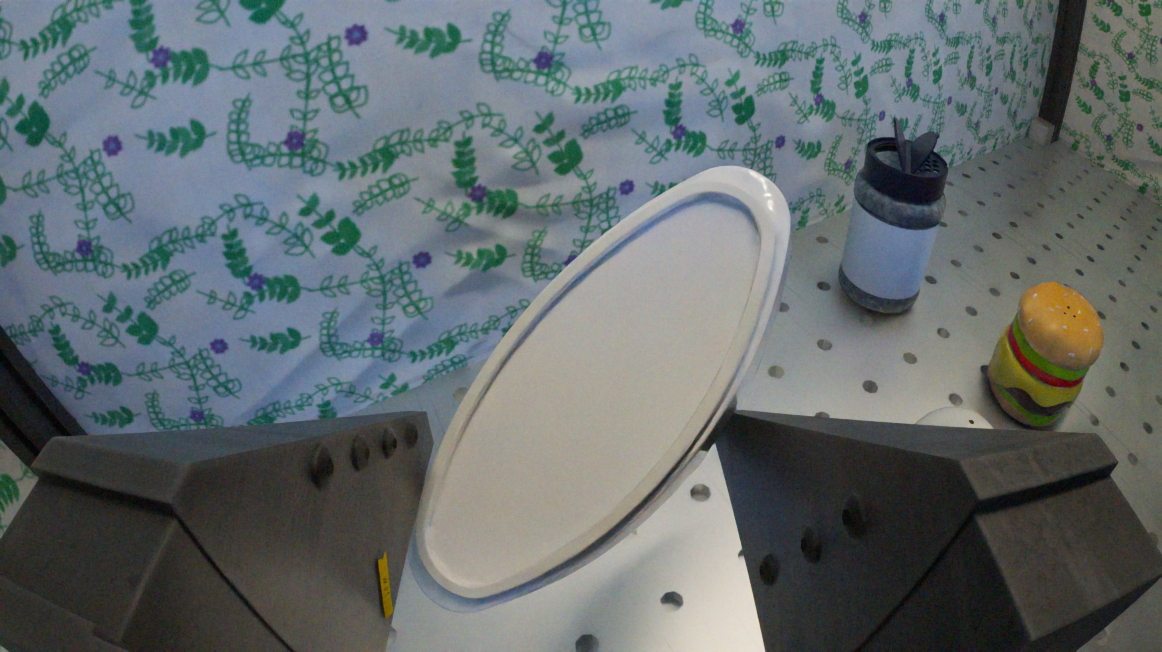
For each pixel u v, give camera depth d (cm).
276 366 33.9
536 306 12.4
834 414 34.2
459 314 38.6
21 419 21.4
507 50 28.9
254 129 24.8
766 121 40.4
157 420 31.1
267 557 5.3
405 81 27.4
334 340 35.0
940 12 41.1
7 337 21.4
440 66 27.8
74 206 21.0
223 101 23.1
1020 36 49.8
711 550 28.6
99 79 18.4
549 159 34.5
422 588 12.0
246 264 29.0
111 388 27.9
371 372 37.9
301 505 6.3
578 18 29.4
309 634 5.9
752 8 33.5
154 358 28.8
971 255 44.6
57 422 25.2
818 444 7.4
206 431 6.4
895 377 35.5
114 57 18.3
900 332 38.7
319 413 37.8
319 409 37.6
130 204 23.1
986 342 36.4
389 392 39.7
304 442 6.6
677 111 36.4
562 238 38.7
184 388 31.1
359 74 26.0
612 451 11.3
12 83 15.3
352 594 7.6
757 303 10.8
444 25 26.4
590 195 37.6
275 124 25.3
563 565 11.1
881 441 5.9
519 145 33.0
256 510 5.2
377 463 9.4
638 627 25.8
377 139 28.7
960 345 36.7
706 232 11.8
